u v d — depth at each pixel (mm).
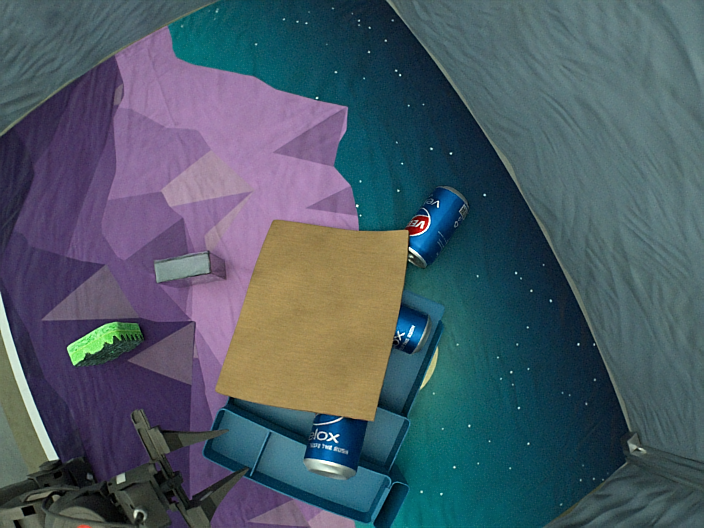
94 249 616
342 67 682
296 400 469
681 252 370
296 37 690
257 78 673
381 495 467
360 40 693
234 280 617
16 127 648
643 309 480
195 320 605
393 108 672
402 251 572
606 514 498
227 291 614
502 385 607
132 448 568
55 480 437
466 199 651
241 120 659
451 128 670
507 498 577
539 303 629
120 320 600
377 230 637
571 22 360
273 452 503
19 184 629
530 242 644
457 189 653
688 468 427
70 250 613
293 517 563
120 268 613
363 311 538
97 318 598
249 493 566
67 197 628
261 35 689
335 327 529
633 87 336
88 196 630
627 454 577
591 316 619
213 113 660
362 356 491
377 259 579
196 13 697
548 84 461
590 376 613
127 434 571
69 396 574
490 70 563
